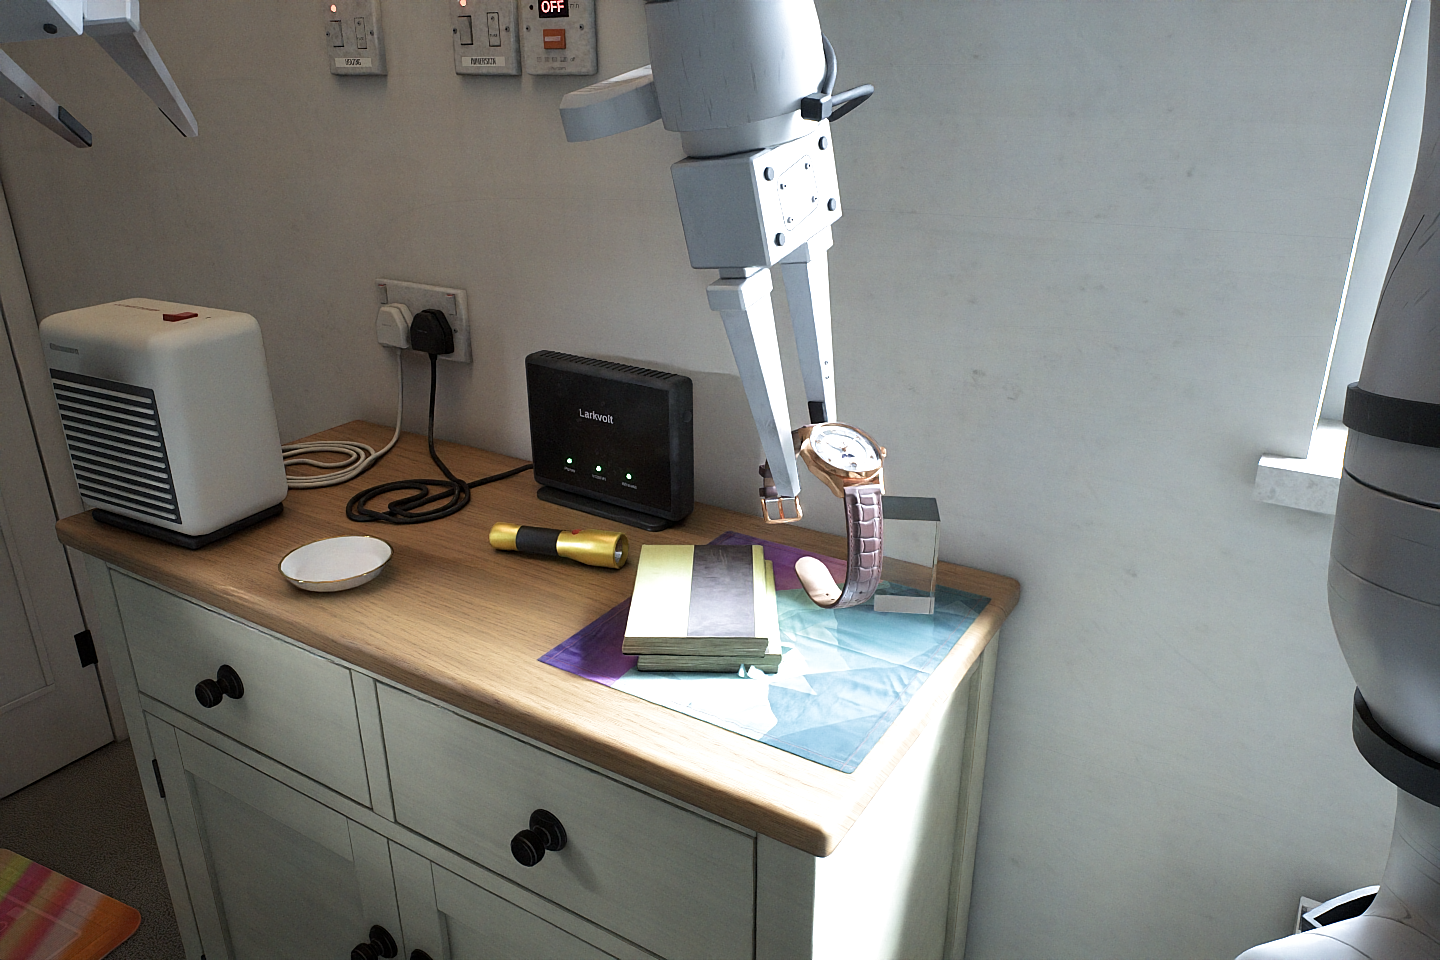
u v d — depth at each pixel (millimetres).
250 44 1276
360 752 931
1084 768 982
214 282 1473
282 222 1351
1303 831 890
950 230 886
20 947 1569
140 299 1069
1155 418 846
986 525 956
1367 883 875
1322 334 764
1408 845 400
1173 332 818
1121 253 819
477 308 1214
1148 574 890
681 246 1036
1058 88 806
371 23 1147
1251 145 749
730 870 720
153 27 1364
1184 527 861
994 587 934
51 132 1571
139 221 1523
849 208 929
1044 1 791
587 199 1079
